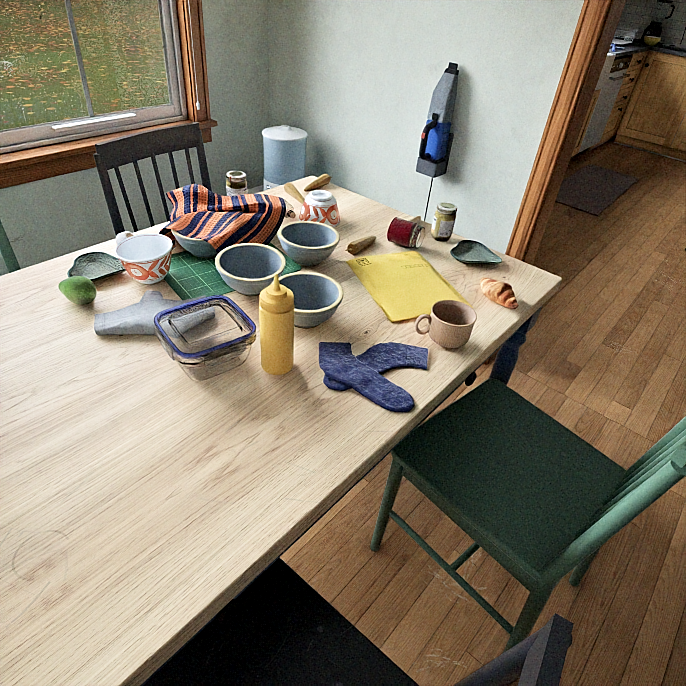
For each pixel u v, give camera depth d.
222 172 2.329
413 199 2.040
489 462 1.152
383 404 0.853
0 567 0.594
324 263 1.231
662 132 4.859
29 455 0.723
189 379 0.874
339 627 0.845
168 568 0.610
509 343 1.371
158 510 0.671
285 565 0.924
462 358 0.979
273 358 0.871
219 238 1.143
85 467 0.715
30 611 0.558
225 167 2.328
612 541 1.519
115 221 1.537
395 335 1.021
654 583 1.421
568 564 0.876
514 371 2.126
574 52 1.427
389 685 0.782
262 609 0.859
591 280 2.812
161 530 0.649
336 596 1.329
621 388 2.092
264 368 0.898
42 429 0.762
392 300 1.105
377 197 2.159
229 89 2.150
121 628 0.552
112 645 0.538
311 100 2.168
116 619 0.559
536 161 1.631
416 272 1.199
